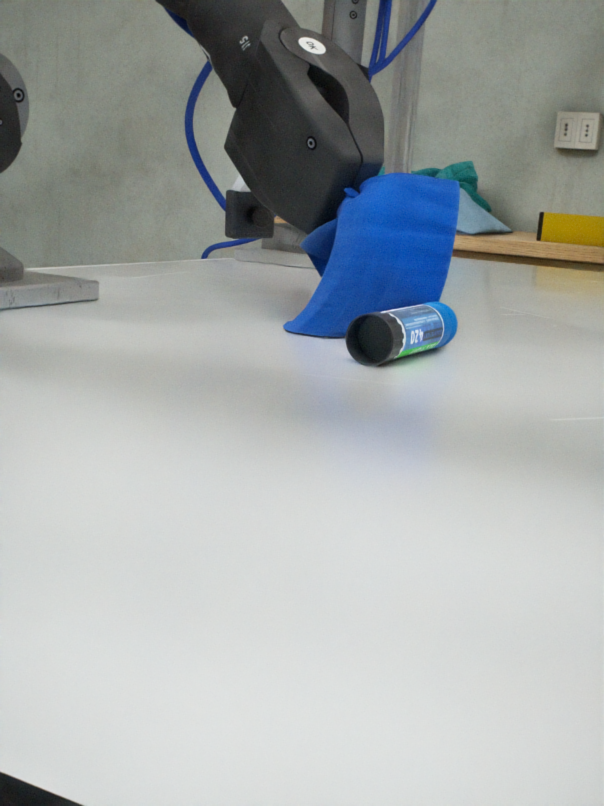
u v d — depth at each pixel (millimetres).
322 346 562
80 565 226
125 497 276
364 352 524
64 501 269
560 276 1250
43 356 470
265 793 147
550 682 188
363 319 519
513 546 260
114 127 2749
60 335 533
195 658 186
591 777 157
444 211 601
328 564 238
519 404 442
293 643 196
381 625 207
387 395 440
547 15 2204
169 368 464
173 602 210
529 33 2226
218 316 652
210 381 442
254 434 355
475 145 2316
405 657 193
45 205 2894
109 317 611
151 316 629
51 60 2810
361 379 473
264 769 153
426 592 226
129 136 2732
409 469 325
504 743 165
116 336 543
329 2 1078
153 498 277
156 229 2737
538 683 187
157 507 269
